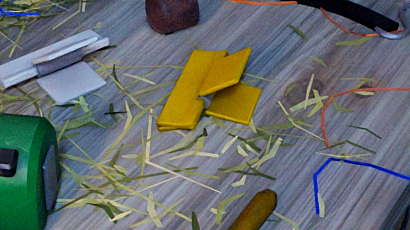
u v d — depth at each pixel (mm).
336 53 843
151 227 678
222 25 872
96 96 789
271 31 866
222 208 693
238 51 842
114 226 678
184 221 684
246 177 720
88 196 700
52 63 794
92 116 769
